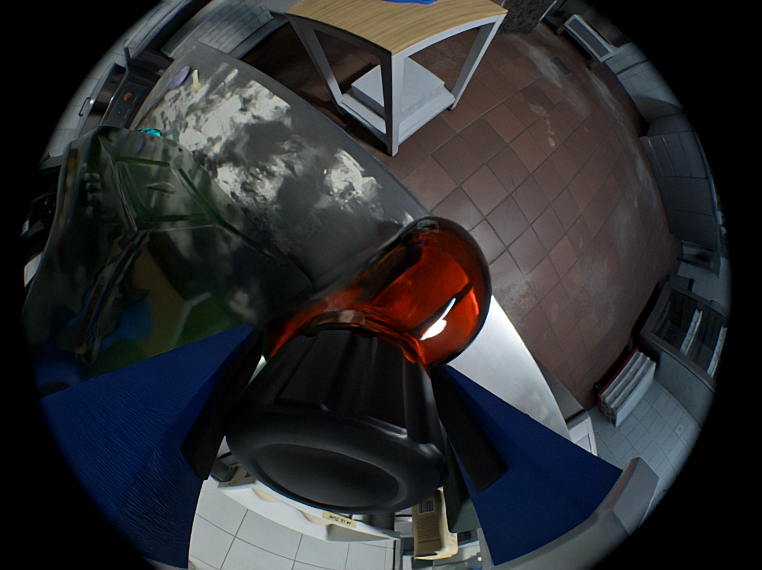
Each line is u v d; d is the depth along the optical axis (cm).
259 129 19.5
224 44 48.9
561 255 99.1
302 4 19.1
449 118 87.1
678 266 75.4
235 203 20.7
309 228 22.3
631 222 83.7
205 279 10.6
